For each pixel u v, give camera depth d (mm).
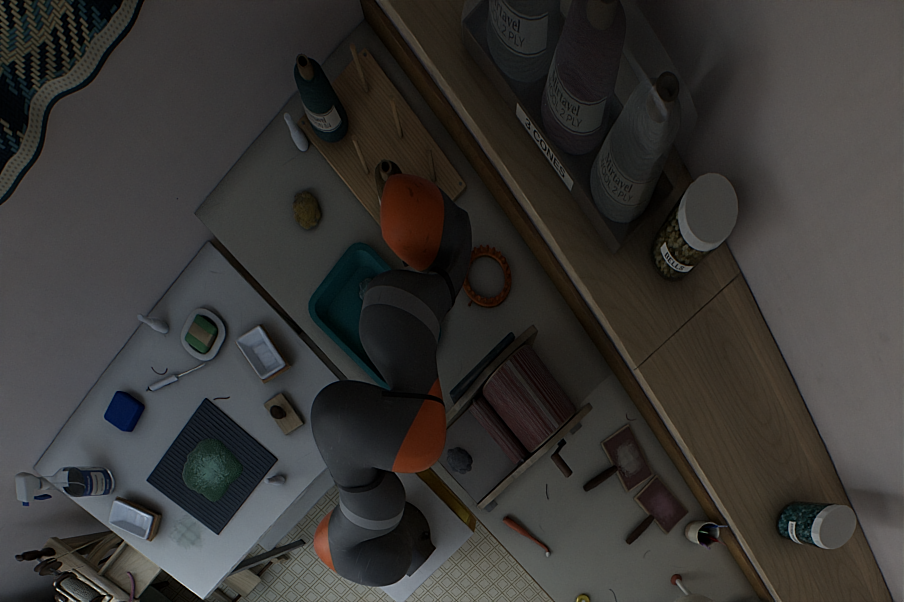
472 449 1095
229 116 772
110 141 659
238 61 704
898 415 523
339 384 595
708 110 437
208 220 887
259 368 1042
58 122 585
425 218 613
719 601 1449
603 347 1065
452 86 452
